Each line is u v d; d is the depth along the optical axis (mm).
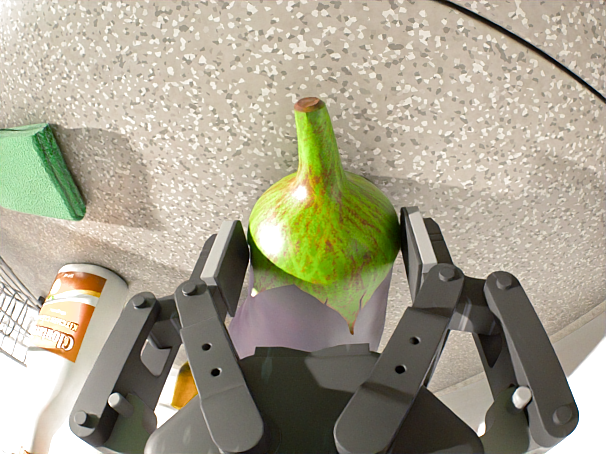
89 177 197
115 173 191
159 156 176
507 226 178
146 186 197
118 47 125
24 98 148
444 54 112
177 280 288
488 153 143
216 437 62
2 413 401
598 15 74
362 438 59
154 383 103
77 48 124
